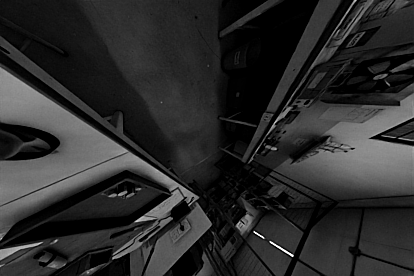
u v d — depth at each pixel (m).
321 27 0.464
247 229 3.414
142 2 0.512
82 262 0.321
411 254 0.798
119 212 0.309
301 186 1.905
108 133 0.168
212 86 1.120
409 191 0.948
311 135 1.259
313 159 1.425
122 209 0.309
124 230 0.416
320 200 1.779
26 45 0.338
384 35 0.627
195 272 2.264
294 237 1.813
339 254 1.140
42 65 0.456
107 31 0.503
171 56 0.725
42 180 0.146
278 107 0.814
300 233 1.781
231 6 0.756
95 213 0.249
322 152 1.286
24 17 0.377
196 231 0.767
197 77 0.946
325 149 1.169
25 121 0.106
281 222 2.479
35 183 0.143
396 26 0.590
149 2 0.525
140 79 0.699
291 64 0.609
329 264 1.138
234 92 1.262
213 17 0.731
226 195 4.250
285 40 0.936
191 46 0.761
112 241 0.412
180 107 1.038
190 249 2.459
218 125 1.725
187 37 0.712
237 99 1.301
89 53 0.511
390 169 0.951
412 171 0.866
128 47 0.577
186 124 1.244
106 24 0.489
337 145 1.043
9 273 0.209
